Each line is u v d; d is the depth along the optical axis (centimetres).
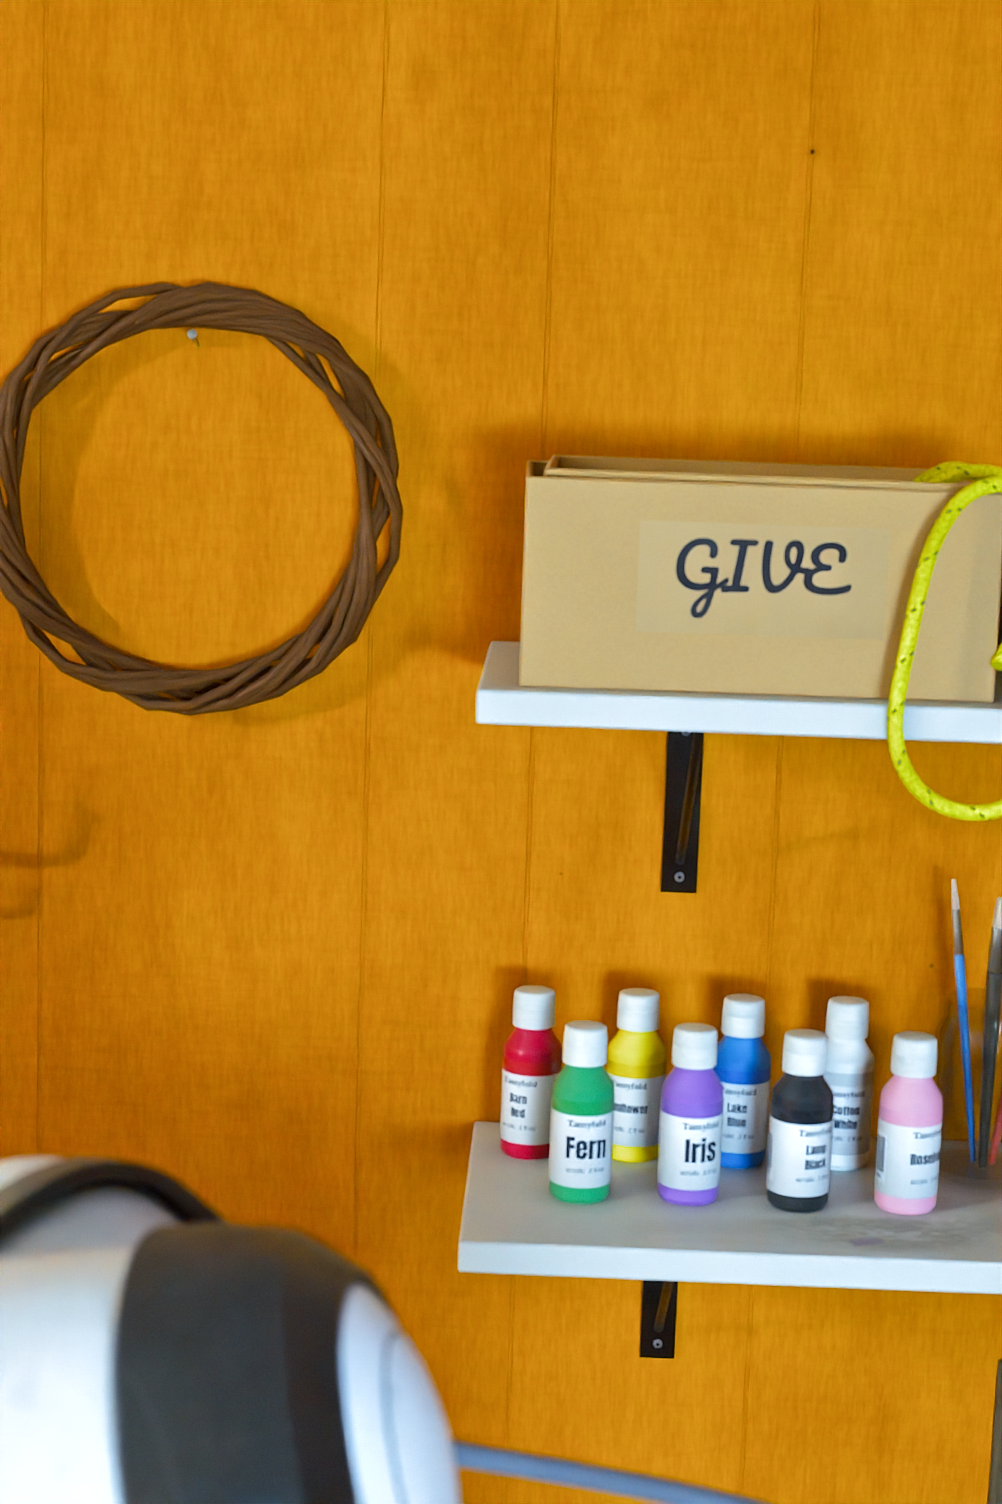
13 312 154.0
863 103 150.6
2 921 160.1
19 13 151.2
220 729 157.7
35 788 158.6
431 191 152.2
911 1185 145.7
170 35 151.1
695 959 159.2
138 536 156.0
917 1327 162.6
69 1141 162.2
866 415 153.6
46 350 151.0
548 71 150.9
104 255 153.3
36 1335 46.6
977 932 158.4
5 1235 57.2
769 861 158.1
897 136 150.9
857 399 153.4
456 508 155.1
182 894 159.5
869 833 157.6
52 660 154.6
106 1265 48.4
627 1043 153.2
